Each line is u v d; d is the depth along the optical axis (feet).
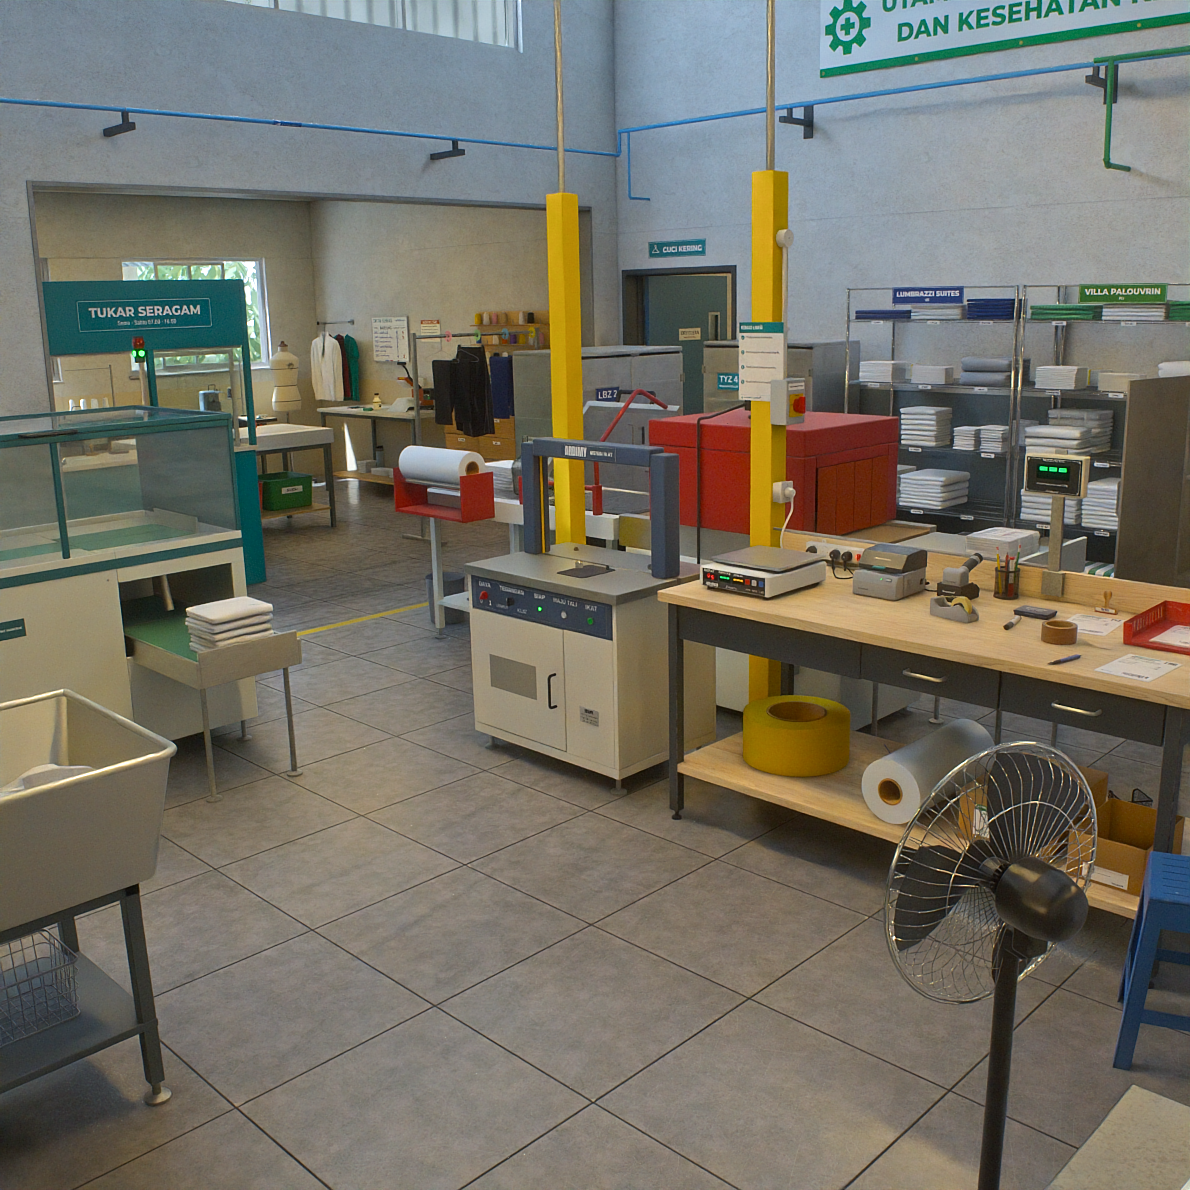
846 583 13.941
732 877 12.882
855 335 28.107
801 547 15.197
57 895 8.374
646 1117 9.062
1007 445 24.216
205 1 23.690
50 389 22.545
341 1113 9.161
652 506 14.997
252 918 12.186
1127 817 11.665
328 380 41.385
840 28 26.826
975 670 11.225
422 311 39.168
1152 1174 4.187
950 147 25.595
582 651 14.945
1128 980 9.719
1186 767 15.504
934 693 11.581
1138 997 9.309
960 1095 9.211
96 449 37.618
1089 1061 9.553
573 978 10.999
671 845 13.679
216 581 17.344
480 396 31.905
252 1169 8.546
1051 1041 9.839
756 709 14.253
